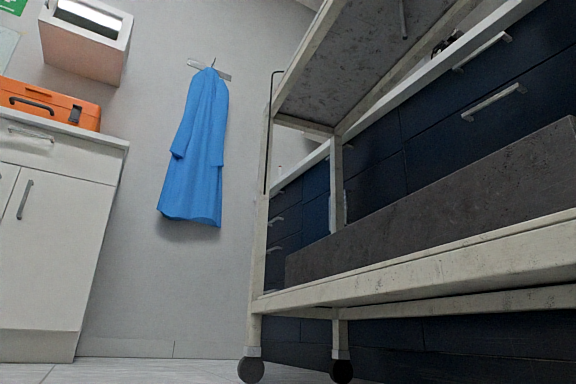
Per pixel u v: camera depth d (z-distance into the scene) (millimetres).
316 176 1514
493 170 373
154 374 968
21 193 1152
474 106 880
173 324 1623
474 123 870
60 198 1205
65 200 1210
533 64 769
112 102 1824
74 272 1154
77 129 1278
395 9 810
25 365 1018
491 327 725
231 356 1696
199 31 2269
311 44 877
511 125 783
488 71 866
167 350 1566
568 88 696
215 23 2361
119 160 1346
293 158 2315
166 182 1758
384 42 900
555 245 252
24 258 1100
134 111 1869
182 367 1204
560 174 309
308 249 782
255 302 903
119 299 1546
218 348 1678
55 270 1130
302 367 1398
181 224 1796
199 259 1783
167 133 1923
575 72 691
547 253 256
